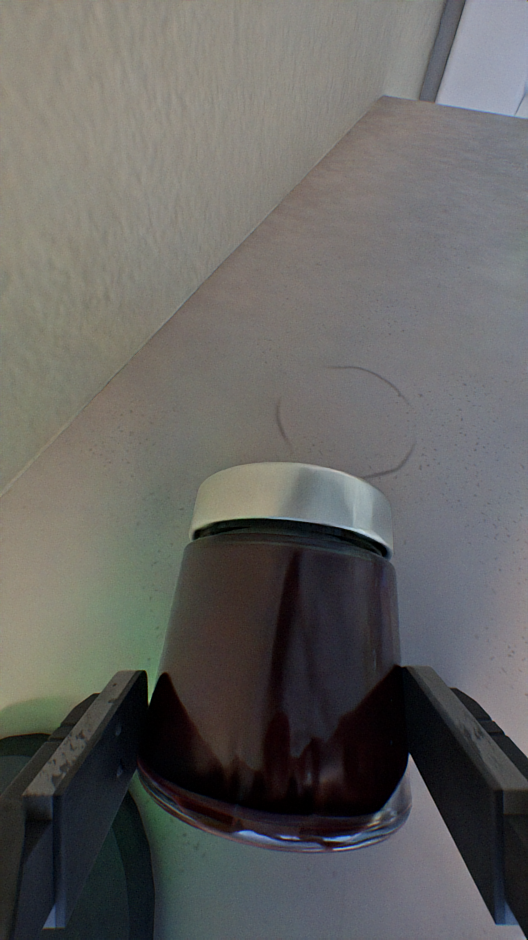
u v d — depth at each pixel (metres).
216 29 0.172
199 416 0.191
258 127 0.232
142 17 0.139
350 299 0.236
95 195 0.152
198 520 0.103
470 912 0.103
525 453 0.177
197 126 0.186
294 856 0.110
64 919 0.054
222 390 0.200
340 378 0.203
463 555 0.153
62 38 0.119
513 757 0.063
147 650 0.138
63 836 0.054
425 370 0.205
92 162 0.145
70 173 0.139
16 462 0.172
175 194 0.192
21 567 0.154
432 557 0.153
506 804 0.053
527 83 0.492
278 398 0.197
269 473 0.094
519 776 0.055
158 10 0.144
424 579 0.149
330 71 0.285
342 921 0.103
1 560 0.155
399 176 0.316
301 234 0.274
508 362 0.207
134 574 0.152
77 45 0.124
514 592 0.146
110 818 0.069
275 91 0.233
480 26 0.470
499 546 0.155
